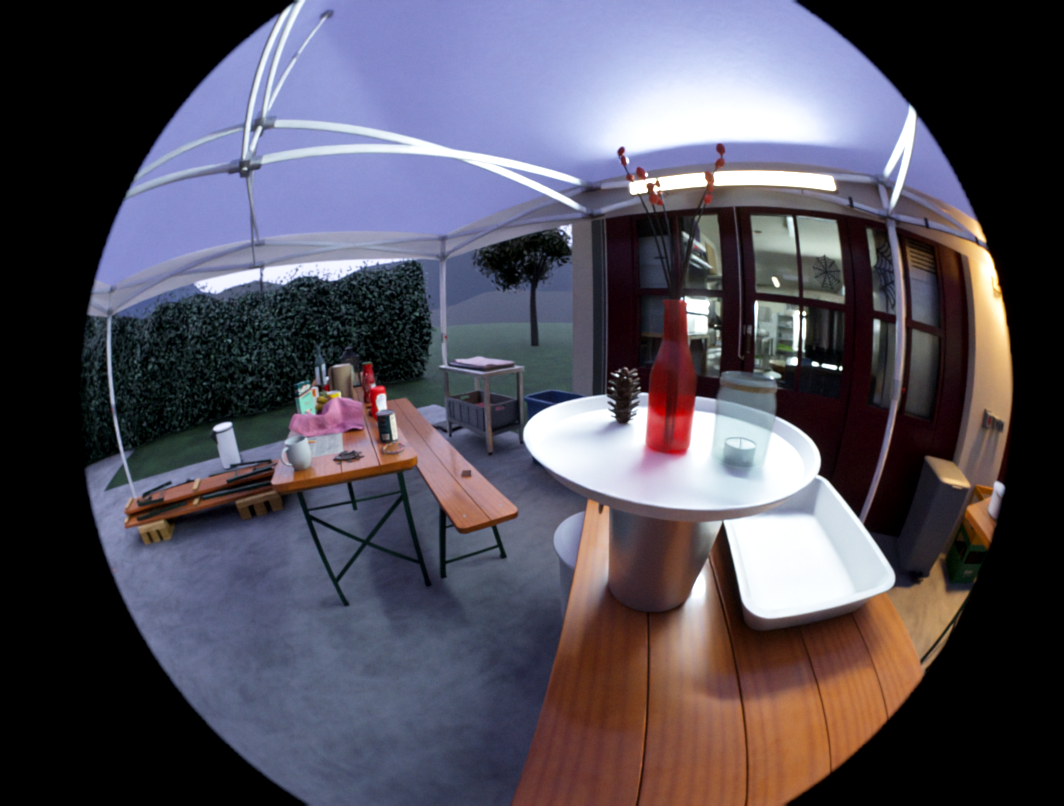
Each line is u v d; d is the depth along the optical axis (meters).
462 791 0.347
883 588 0.197
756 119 0.827
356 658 0.820
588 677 0.291
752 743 0.129
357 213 2.177
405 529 1.766
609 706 0.244
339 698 0.596
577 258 2.527
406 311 5.908
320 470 0.808
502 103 1.189
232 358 3.469
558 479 0.309
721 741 0.152
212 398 3.447
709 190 0.309
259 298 4.055
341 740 0.406
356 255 2.536
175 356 2.640
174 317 2.499
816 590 0.329
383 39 0.617
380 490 2.194
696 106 0.922
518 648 1.015
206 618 0.560
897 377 0.842
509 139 1.518
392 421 1.047
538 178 1.937
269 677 0.513
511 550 1.646
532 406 2.583
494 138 1.517
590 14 0.512
